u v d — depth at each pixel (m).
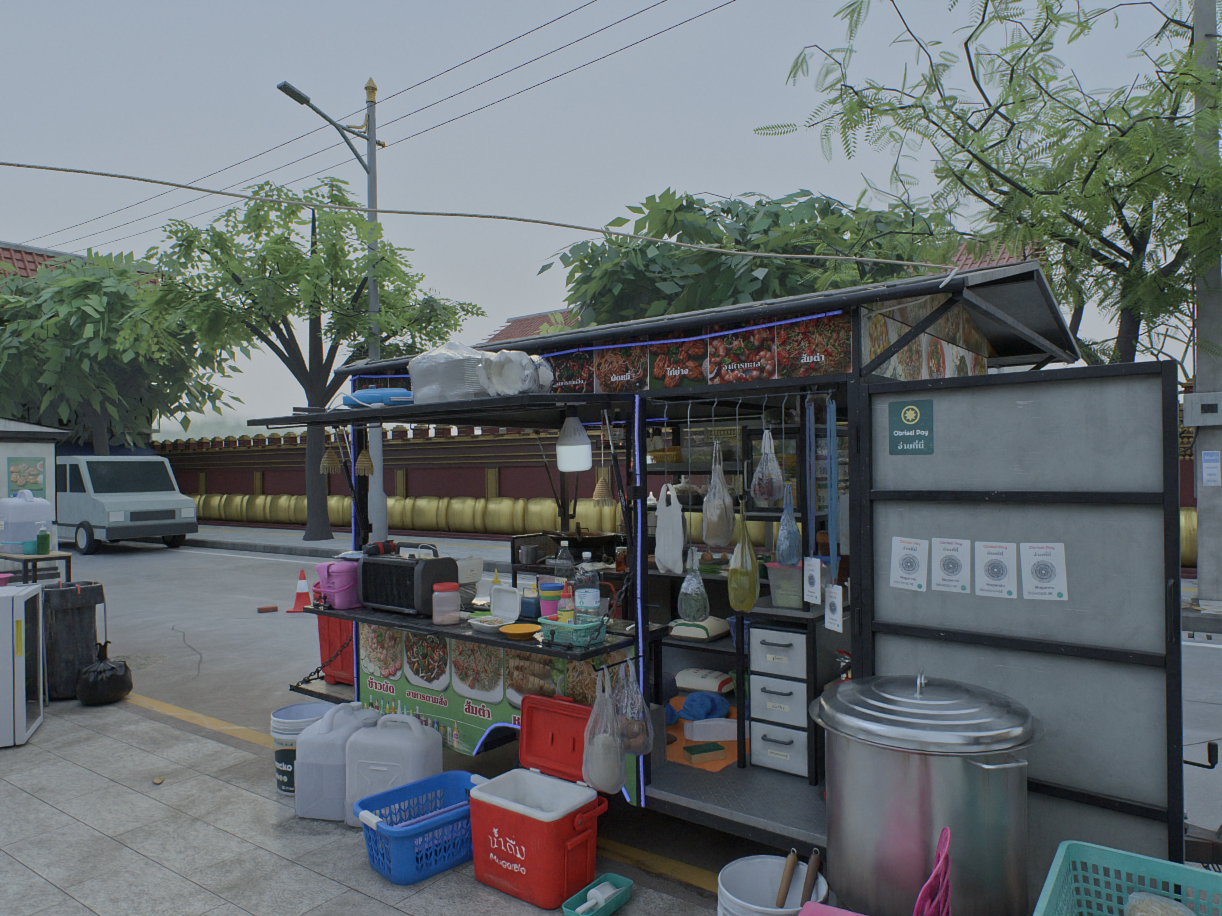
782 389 4.322
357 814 3.064
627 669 2.984
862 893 1.870
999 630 2.183
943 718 1.815
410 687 3.759
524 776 3.173
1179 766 1.904
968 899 1.769
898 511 2.361
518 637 2.961
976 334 3.551
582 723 3.063
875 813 1.842
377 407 3.171
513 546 4.833
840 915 1.752
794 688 3.002
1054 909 1.610
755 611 3.062
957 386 2.227
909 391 2.332
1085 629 2.050
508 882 2.877
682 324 2.736
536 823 2.782
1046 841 2.112
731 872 2.355
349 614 3.530
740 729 3.106
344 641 4.284
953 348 3.258
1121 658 1.978
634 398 2.957
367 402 3.244
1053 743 2.100
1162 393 1.920
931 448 2.297
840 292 2.473
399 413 2.912
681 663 4.451
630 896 2.841
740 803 2.783
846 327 2.463
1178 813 1.906
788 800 2.803
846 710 1.922
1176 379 1.902
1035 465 2.122
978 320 3.500
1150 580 1.958
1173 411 1.906
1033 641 2.107
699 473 4.051
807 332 2.541
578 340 3.021
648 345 2.916
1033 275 2.967
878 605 2.403
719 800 2.810
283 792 3.806
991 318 2.563
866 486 2.399
